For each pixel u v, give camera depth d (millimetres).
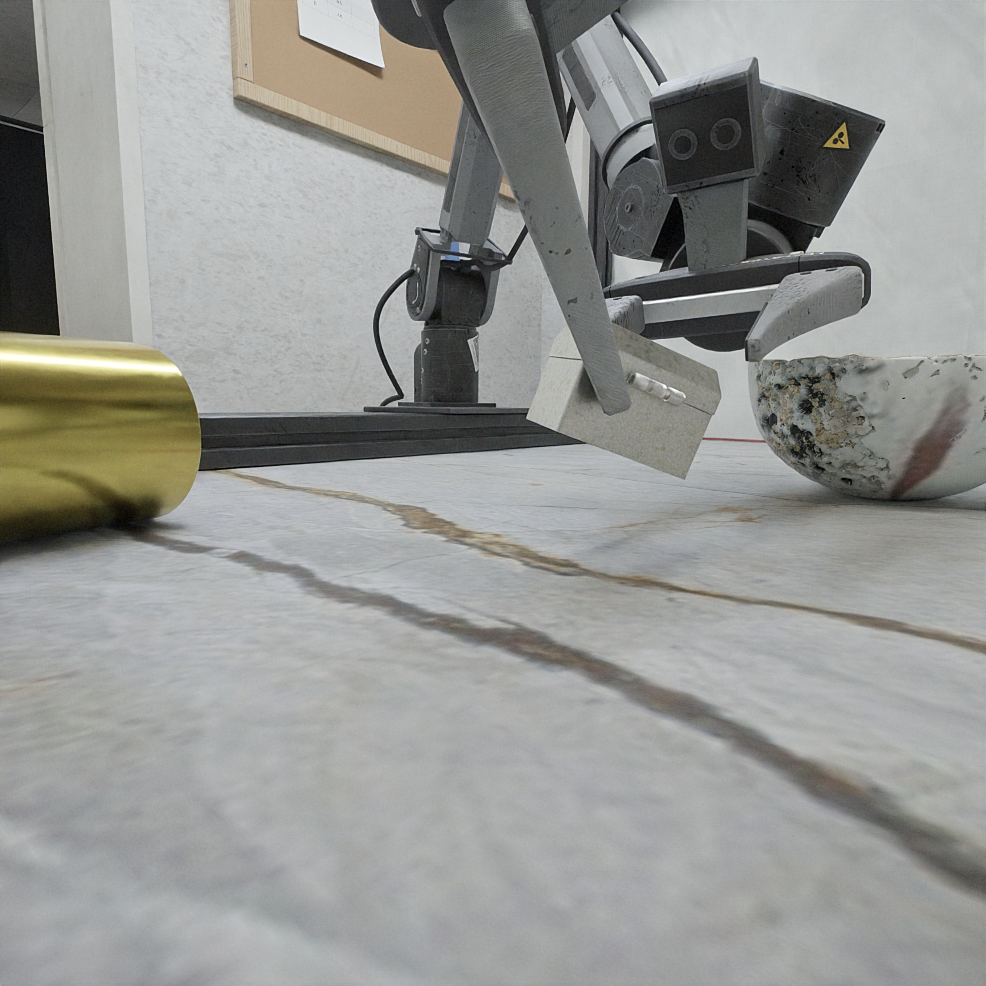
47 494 219
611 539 253
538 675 126
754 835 80
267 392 1000
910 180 790
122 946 63
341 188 1063
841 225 842
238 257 945
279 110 954
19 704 112
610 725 107
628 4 993
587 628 152
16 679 122
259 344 983
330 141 1039
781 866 74
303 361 1042
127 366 247
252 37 918
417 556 222
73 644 139
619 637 147
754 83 269
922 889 71
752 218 354
